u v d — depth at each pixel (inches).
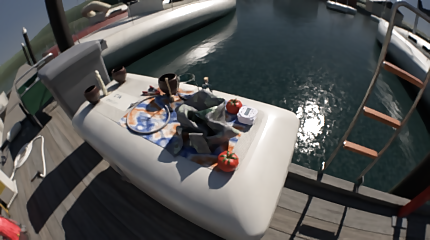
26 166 45.55
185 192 17.94
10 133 55.33
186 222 35.96
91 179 43.90
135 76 36.57
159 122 24.23
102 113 27.13
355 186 34.89
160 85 26.30
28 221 28.03
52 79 26.40
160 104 27.32
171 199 18.57
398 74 16.55
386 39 15.19
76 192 40.10
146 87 31.84
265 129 22.23
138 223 35.34
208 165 18.80
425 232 17.83
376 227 27.42
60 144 55.27
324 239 29.54
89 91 29.14
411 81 15.37
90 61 35.22
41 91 58.04
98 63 37.78
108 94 31.46
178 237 33.31
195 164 19.07
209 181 17.67
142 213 37.31
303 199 37.72
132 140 22.31
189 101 23.91
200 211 17.06
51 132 61.56
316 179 38.33
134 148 21.45
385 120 22.41
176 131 22.76
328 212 34.09
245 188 16.87
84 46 32.14
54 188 40.01
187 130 21.43
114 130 24.01
